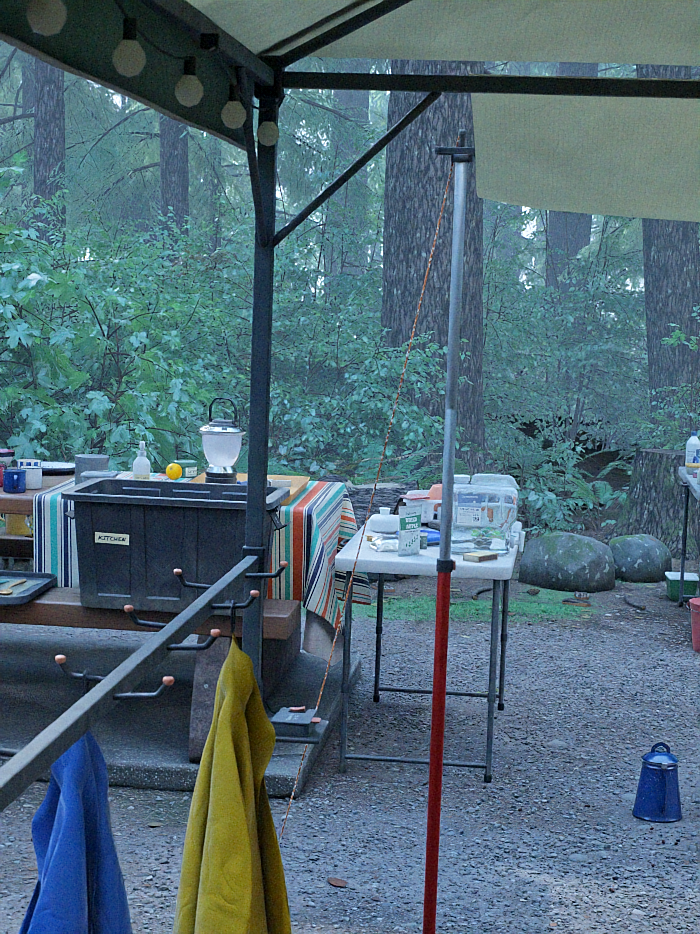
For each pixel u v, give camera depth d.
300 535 6.322
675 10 2.928
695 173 3.345
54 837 2.228
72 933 2.198
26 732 6.276
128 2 2.231
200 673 5.981
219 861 2.708
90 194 18.681
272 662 6.992
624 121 3.202
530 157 3.339
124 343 12.310
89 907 2.269
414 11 3.011
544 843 5.523
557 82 3.068
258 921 2.760
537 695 7.547
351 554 6.182
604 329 17.609
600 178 3.393
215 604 2.764
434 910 4.051
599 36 3.019
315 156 18.141
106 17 2.117
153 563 5.925
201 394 11.527
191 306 12.977
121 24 2.200
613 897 5.061
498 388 14.901
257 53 3.146
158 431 10.733
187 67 2.317
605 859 5.400
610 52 3.062
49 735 1.910
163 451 10.922
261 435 3.182
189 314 12.347
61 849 2.200
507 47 3.075
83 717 2.014
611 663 8.249
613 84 3.058
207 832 2.734
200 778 2.790
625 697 7.550
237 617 5.990
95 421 10.617
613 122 3.208
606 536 11.968
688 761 6.555
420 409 12.930
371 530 6.800
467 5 2.981
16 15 1.770
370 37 3.086
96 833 2.251
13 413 11.179
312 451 13.565
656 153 3.292
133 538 5.912
